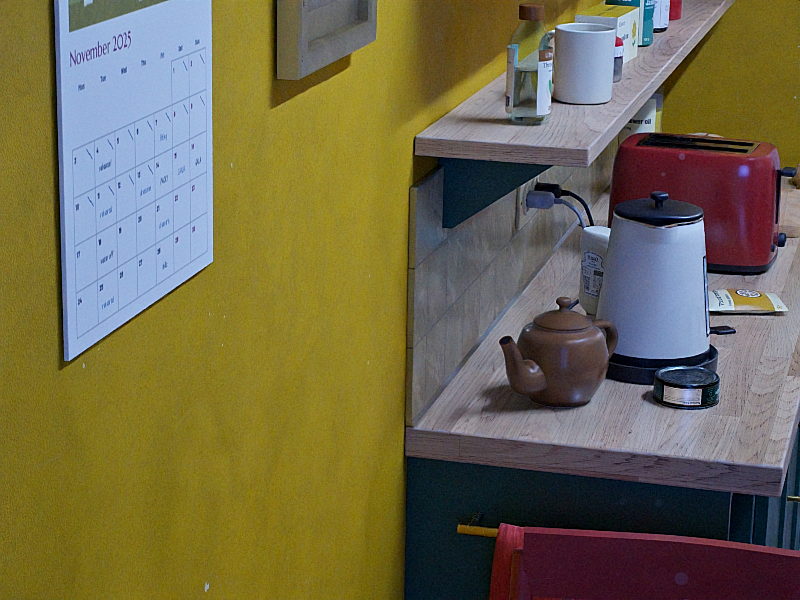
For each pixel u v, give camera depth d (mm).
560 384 2524
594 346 2531
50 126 1401
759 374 2703
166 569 1705
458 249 2637
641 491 2433
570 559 2240
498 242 2884
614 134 2517
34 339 1407
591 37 2581
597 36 2582
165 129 1596
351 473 2254
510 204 2943
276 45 1864
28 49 1356
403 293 2411
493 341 2826
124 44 1500
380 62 2219
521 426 2482
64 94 1404
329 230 2085
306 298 2028
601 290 2702
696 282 2654
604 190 3775
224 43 1728
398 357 2415
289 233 1954
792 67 4005
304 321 2028
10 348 1370
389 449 2412
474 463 2464
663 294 2635
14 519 1401
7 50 1326
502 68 2848
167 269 1628
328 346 2120
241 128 1790
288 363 1988
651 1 3090
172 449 1693
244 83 1787
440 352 2589
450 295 2616
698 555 2219
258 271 1872
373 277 2271
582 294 2885
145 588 1660
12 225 1356
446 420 2498
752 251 3184
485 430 2465
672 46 3116
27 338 1395
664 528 2437
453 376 2662
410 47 2340
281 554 2023
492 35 2764
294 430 2028
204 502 1783
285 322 1967
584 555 2237
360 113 2159
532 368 2520
